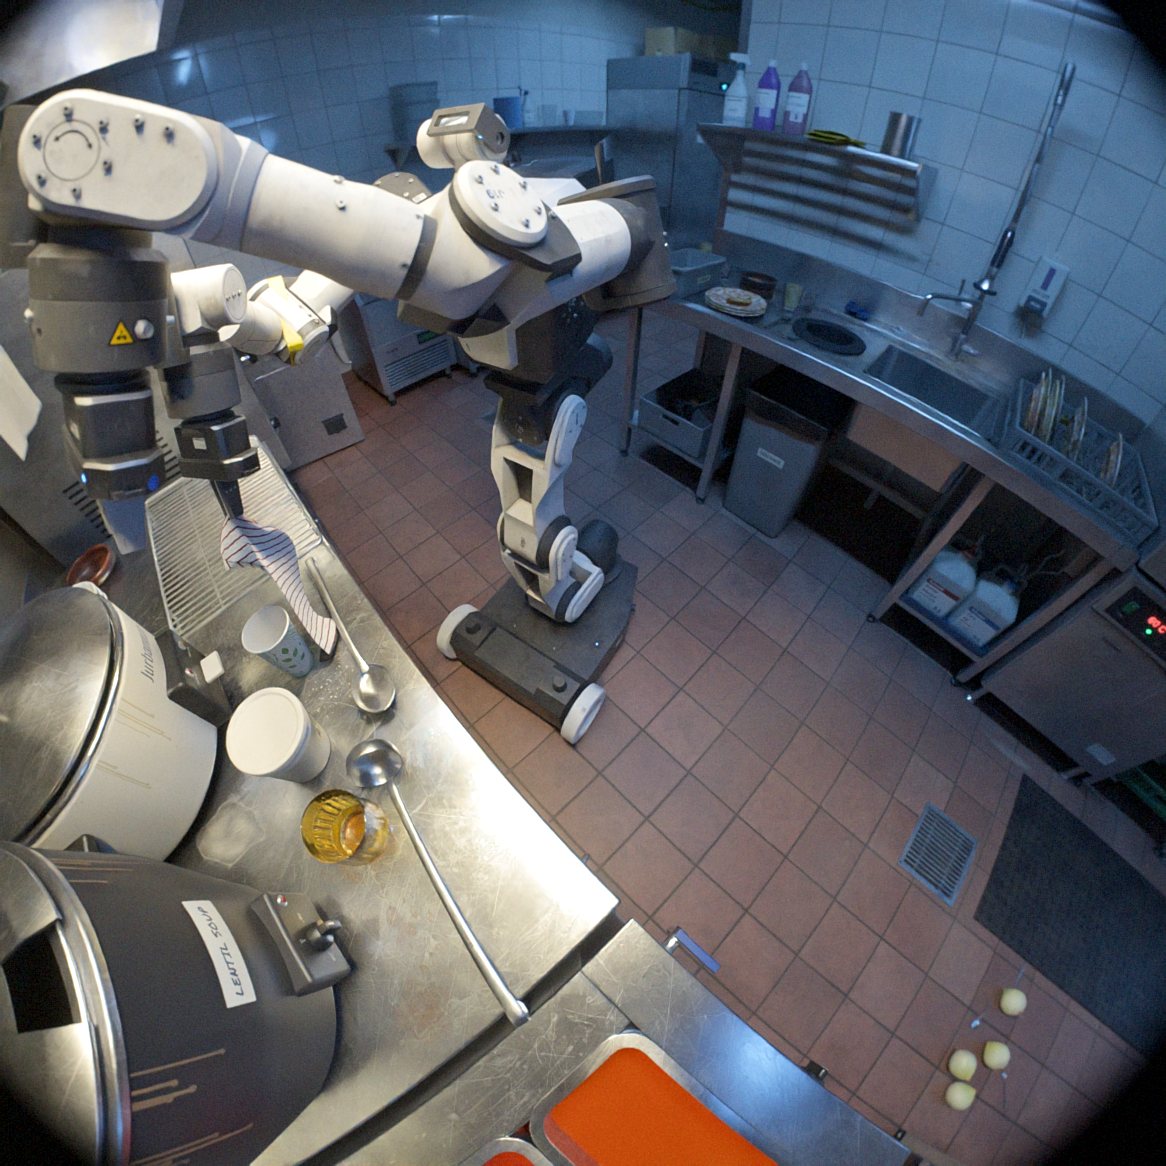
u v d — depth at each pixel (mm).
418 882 467
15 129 98
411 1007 375
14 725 293
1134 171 572
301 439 2215
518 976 403
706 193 3088
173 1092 135
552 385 786
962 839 1098
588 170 532
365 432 2529
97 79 918
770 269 1733
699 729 1424
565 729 1295
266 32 1264
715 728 1423
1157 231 610
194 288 336
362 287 266
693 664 1575
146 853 395
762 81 1102
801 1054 791
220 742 566
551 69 2318
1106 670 879
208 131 147
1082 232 801
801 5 942
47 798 277
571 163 560
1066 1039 600
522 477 1011
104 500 230
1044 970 763
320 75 1577
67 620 393
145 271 182
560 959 415
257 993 248
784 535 1950
